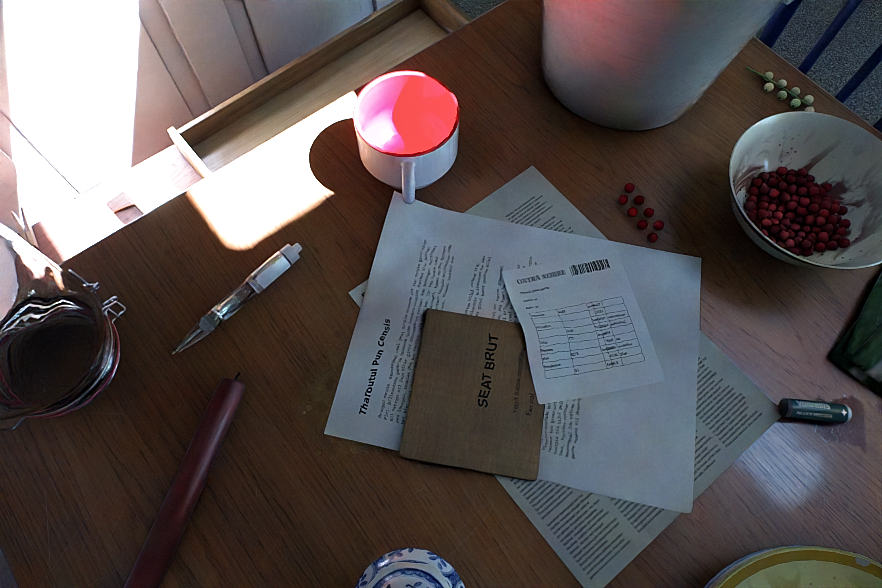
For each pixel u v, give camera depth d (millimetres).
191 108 1050
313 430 468
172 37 929
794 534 441
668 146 576
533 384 479
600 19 462
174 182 908
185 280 517
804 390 484
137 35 878
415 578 325
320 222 540
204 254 526
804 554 406
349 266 523
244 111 942
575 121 586
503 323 490
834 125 519
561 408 475
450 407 471
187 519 430
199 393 478
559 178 560
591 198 552
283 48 1099
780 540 440
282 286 515
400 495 450
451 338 489
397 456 461
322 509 445
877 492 453
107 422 469
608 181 560
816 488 454
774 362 493
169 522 421
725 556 435
